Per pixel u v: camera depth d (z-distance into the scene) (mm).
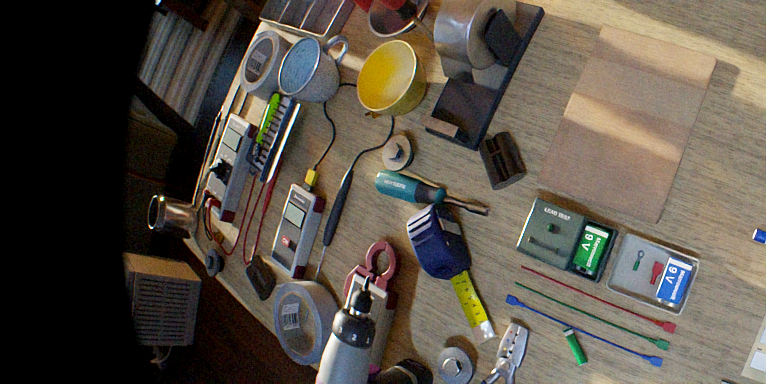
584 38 618
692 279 560
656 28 618
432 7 635
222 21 1582
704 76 602
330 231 568
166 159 1263
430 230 513
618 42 611
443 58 537
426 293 568
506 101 606
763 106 599
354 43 631
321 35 602
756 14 620
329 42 548
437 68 617
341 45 631
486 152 570
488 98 590
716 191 583
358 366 380
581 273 559
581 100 599
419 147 599
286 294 515
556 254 544
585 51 615
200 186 601
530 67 613
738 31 616
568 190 581
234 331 1337
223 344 1327
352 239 580
